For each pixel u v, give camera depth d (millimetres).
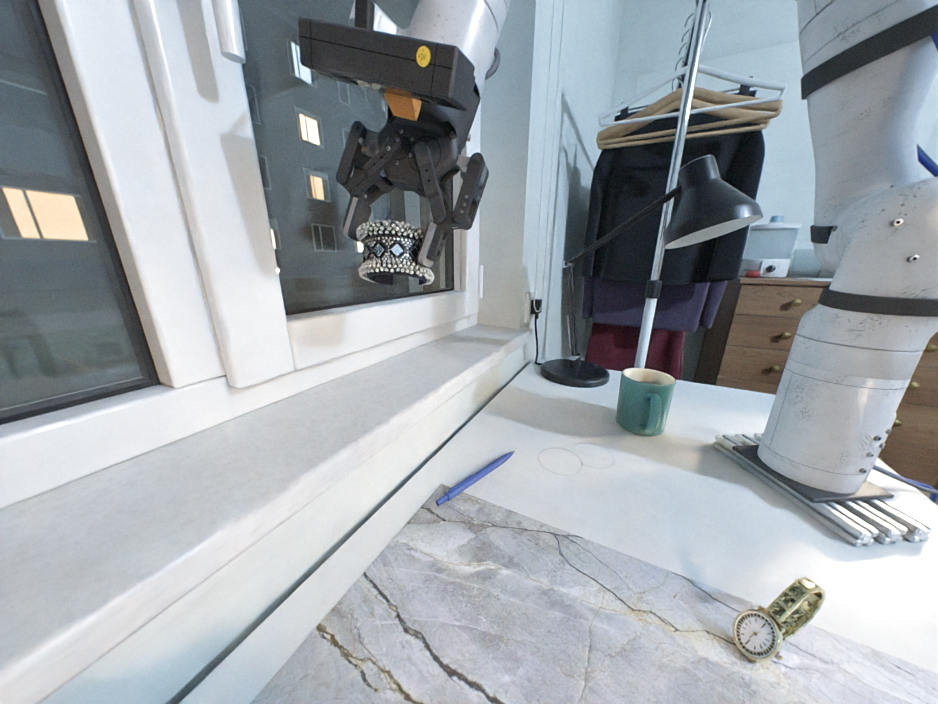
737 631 227
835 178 332
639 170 950
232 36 224
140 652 187
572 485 388
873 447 328
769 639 214
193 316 281
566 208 1080
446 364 504
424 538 310
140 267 246
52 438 219
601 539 313
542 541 308
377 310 458
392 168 277
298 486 237
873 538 318
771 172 1535
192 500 215
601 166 993
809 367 343
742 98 727
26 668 131
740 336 1391
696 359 1888
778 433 377
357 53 200
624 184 971
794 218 1541
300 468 249
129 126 231
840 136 314
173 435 280
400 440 395
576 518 338
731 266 897
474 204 279
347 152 286
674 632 234
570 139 991
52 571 165
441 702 195
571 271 728
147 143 240
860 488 353
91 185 236
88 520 198
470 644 225
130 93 229
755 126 778
